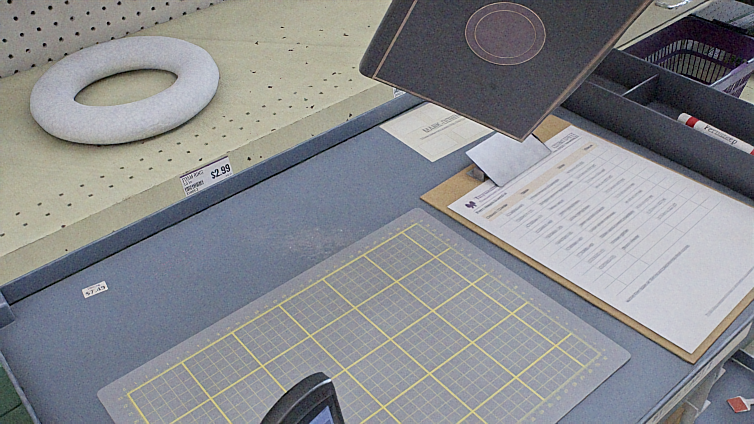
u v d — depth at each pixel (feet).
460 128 2.948
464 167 2.748
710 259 2.295
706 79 7.779
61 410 1.977
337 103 3.246
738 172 2.523
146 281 2.348
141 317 2.229
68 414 1.966
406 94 3.025
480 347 2.074
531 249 2.365
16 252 2.577
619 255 2.327
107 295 2.307
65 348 2.145
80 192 2.810
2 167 2.962
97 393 2.004
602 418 1.889
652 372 1.994
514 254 2.362
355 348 2.089
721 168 2.569
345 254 2.393
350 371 2.028
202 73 3.207
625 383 1.970
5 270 2.572
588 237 2.398
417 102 3.091
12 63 3.546
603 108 2.865
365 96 3.331
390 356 2.062
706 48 8.303
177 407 1.958
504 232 2.434
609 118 2.864
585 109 2.940
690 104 2.902
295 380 2.011
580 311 2.175
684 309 2.141
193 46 3.406
